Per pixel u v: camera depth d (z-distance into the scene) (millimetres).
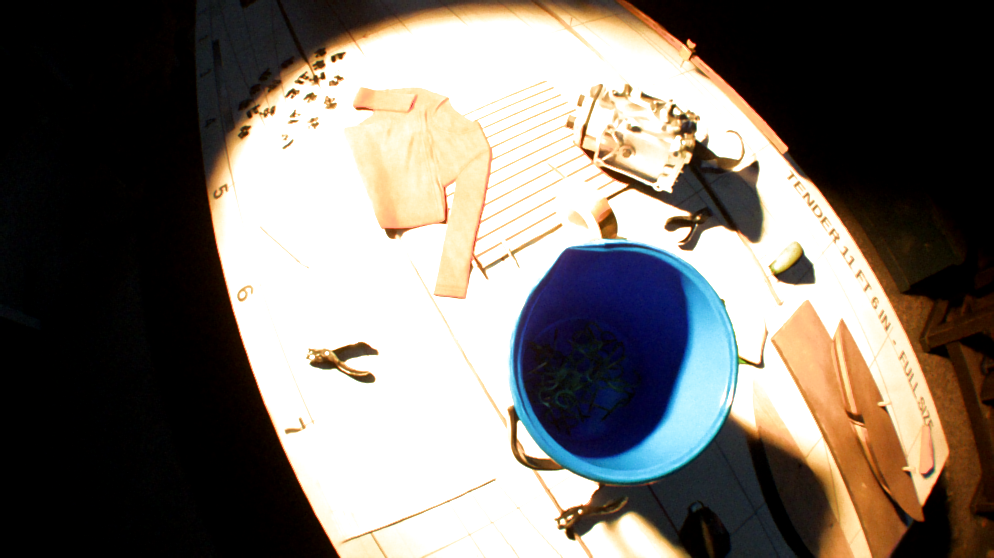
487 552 533
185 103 1399
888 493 435
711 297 404
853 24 1027
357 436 604
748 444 571
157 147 1636
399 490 571
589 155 783
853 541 456
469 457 590
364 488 572
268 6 1103
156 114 1714
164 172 1544
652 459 374
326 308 688
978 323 880
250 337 671
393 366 649
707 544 486
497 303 684
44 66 1871
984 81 680
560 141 797
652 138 639
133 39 1396
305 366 650
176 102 1365
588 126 683
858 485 490
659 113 638
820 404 565
